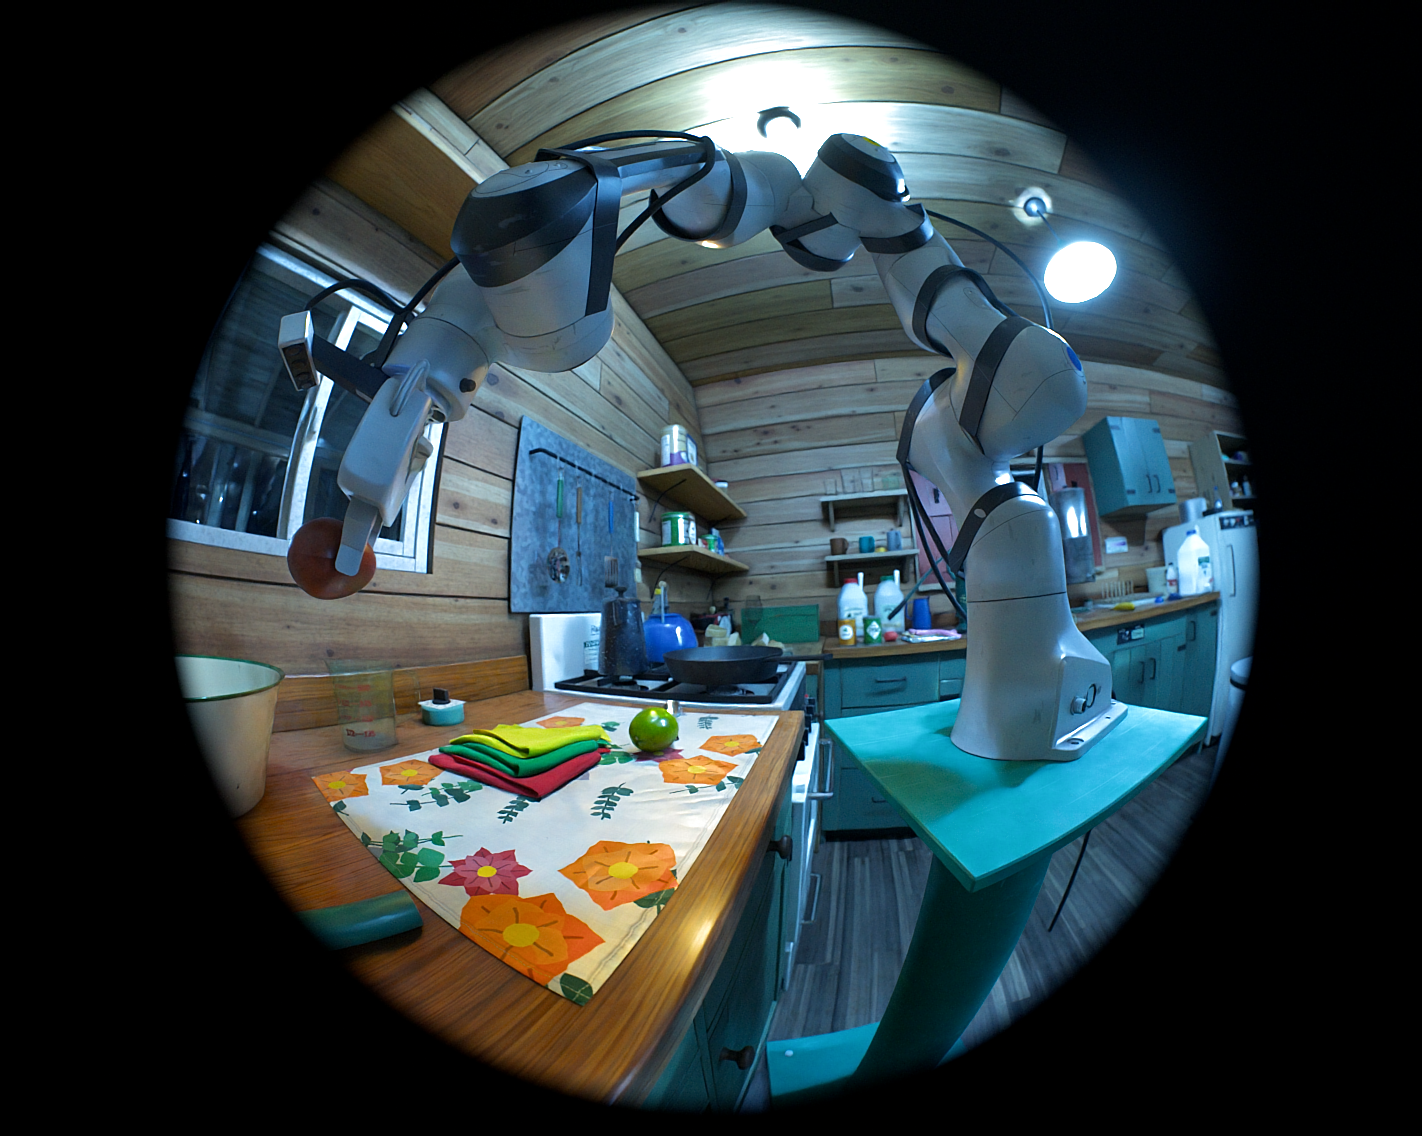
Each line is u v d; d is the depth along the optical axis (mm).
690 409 2105
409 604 553
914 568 1894
